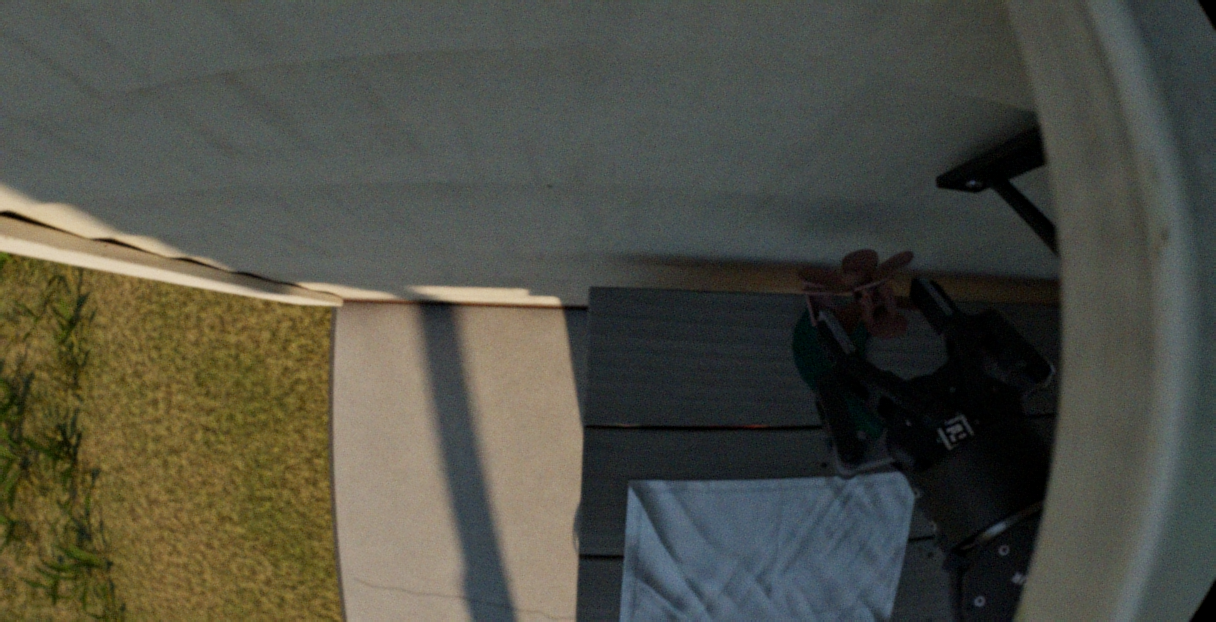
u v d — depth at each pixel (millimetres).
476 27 147
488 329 1352
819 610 509
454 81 198
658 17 141
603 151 264
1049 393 529
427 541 1310
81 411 1336
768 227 411
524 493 1322
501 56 181
